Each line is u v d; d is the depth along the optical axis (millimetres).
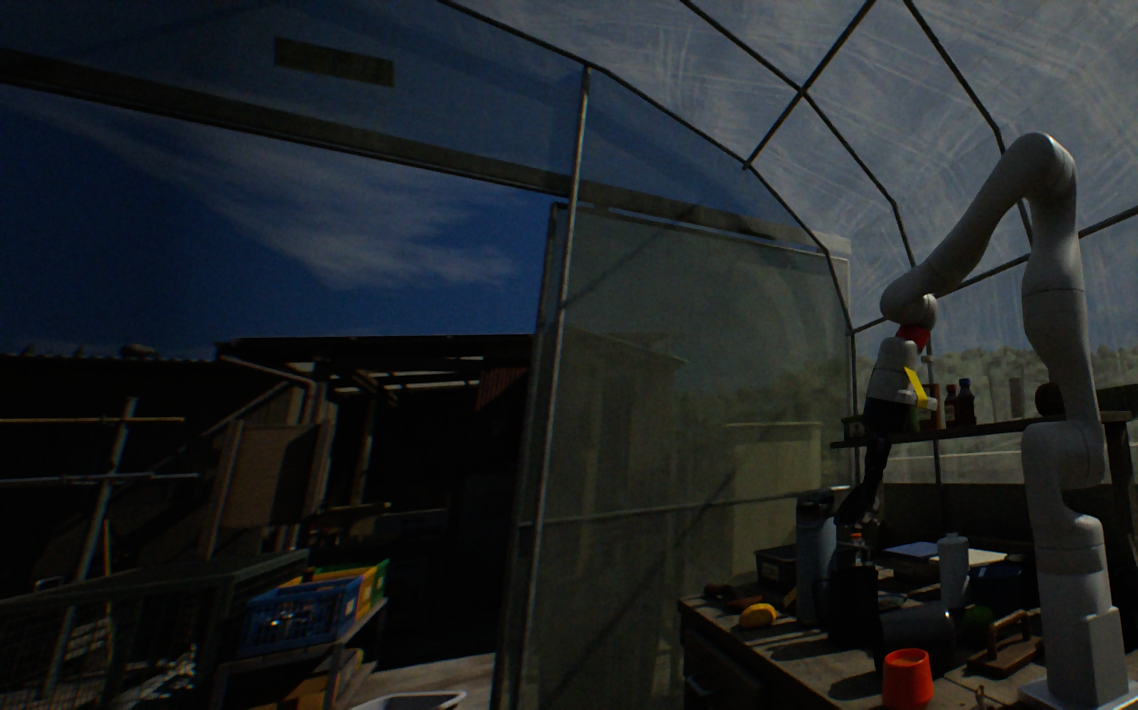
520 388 5172
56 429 4491
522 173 1567
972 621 861
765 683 883
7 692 1956
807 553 1039
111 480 3120
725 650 1054
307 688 2581
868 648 884
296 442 3295
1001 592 942
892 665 654
